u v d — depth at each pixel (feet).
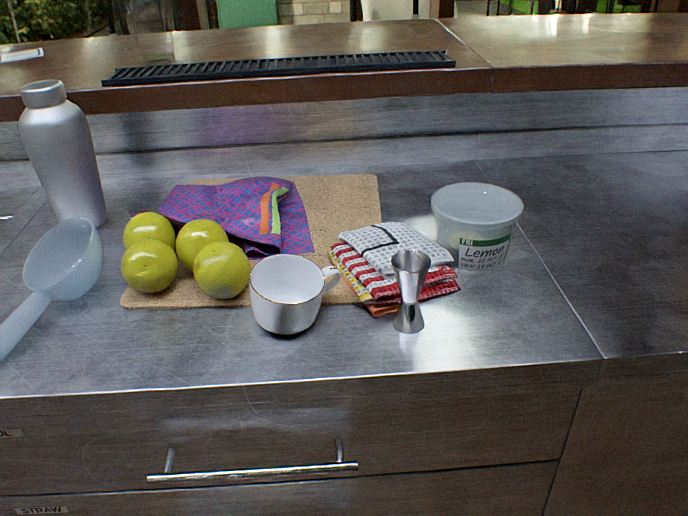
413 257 1.980
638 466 2.387
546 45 3.301
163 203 2.890
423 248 2.314
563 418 2.138
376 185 3.059
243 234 2.541
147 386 1.840
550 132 3.277
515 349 1.930
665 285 2.211
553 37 3.496
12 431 1.996
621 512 2.592
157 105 2.893
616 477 2.421
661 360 1.899
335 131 3.238
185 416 1.907
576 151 3.356
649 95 3.221
